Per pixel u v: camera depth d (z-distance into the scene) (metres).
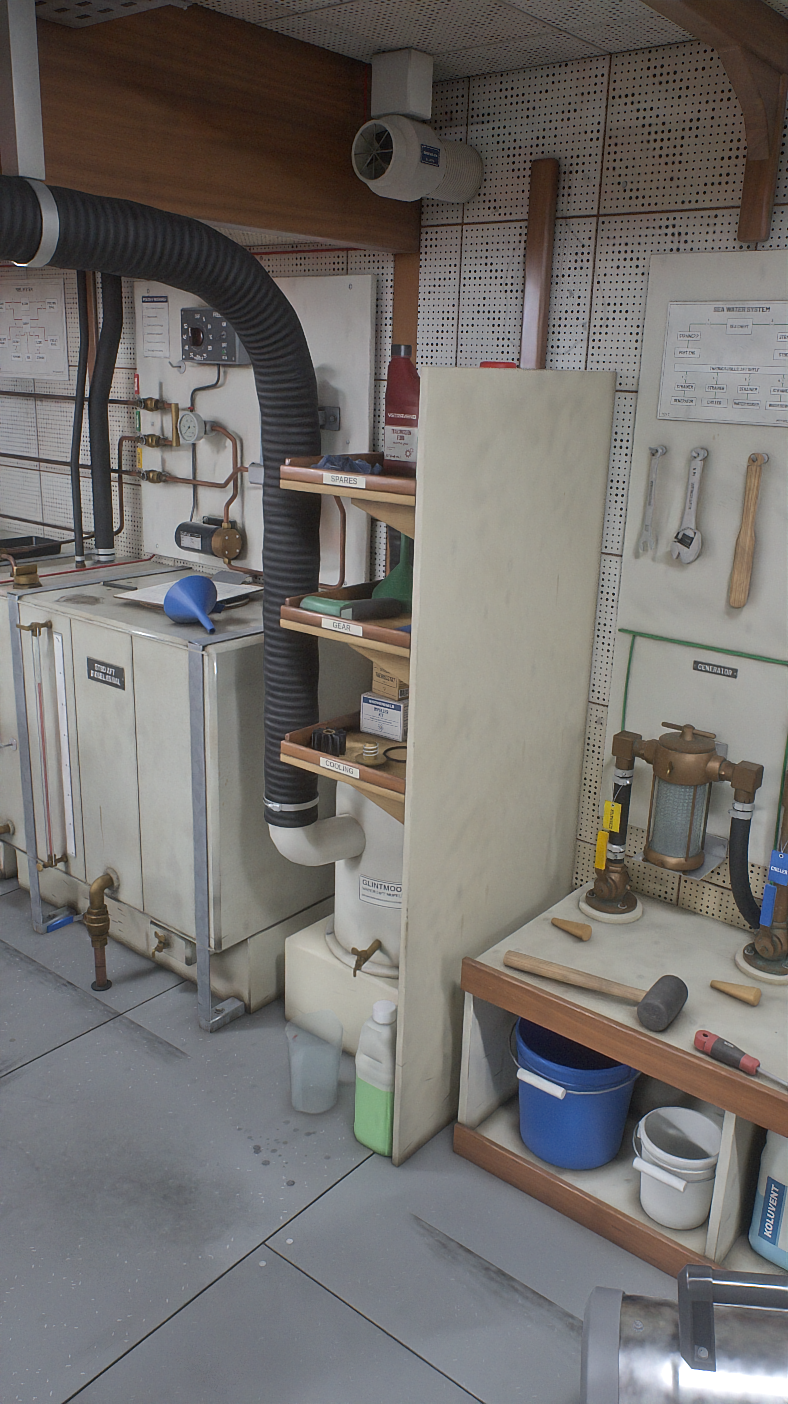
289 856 2.130
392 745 2.029
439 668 1.772
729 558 1.945
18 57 1.391
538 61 1.963
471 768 1.913
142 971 2.623
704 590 1.988
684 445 1.953
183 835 2.302
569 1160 1.962
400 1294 1.739
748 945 1.989
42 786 2.544
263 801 2.108
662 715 2.096
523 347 2.099
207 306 2.614
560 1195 1.905
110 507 2.872
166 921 2.411
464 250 2.170
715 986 1.884
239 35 1.782
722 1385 1.237
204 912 2.307
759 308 1.817
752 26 1.590
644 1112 2.107
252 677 2.220
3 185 1.392
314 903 2.550
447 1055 2.065
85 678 2.409
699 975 1.931
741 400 1.868
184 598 2.246
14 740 2.655
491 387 1.719
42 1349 1.623
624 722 2.152
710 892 2.128
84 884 2.588
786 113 1.743
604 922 2.104
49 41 1.536
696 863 1.998
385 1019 1.975
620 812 2.060
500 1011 2.048
